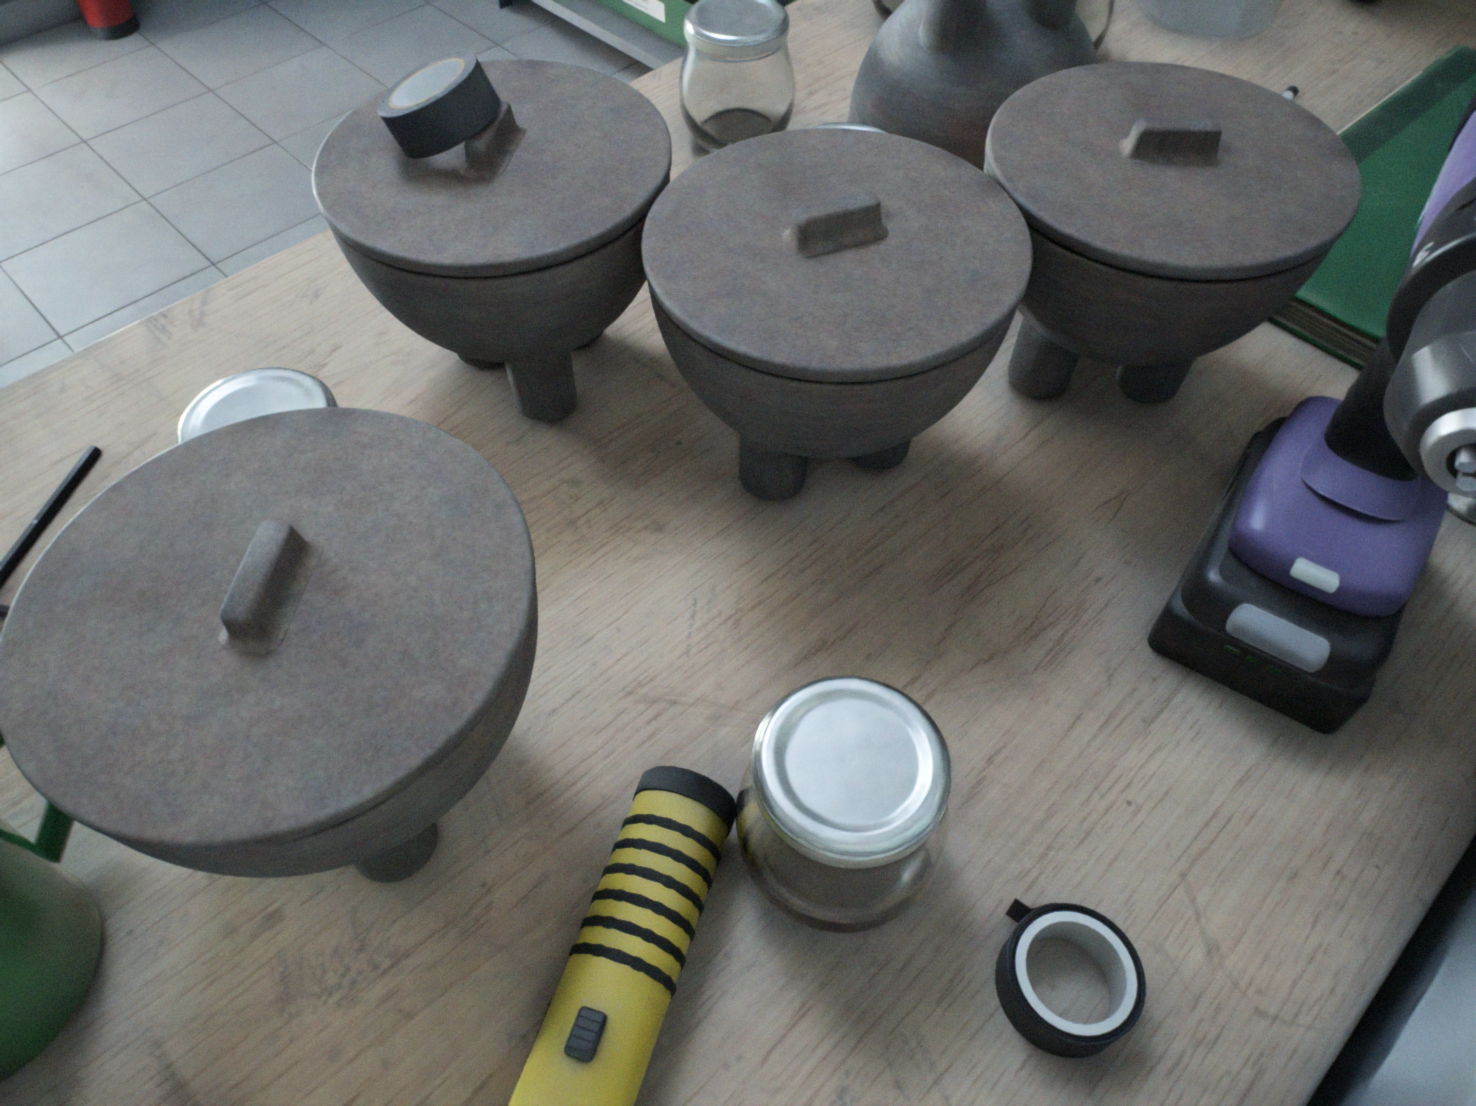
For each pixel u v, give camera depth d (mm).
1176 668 418
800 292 375
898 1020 338
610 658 422
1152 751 396
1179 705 407
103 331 1896
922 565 450
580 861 371
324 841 266
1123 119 442
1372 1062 340
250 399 408
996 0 544
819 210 382
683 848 338
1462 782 387
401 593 295
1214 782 388
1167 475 480
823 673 417
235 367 528
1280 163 421
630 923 321
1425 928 394
